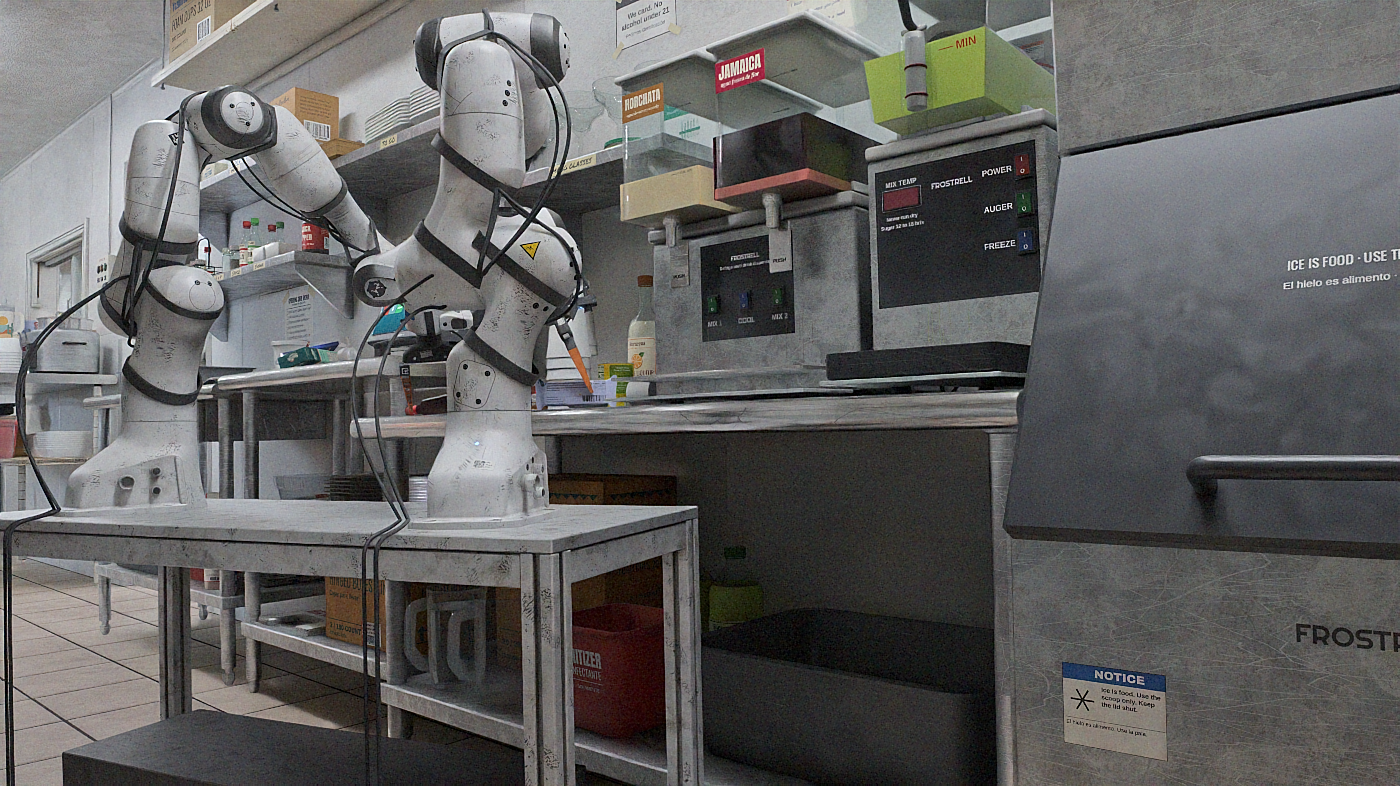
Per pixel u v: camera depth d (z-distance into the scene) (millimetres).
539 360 2498
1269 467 667
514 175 1244
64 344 4468
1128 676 778
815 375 1526
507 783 1267
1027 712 834
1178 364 788
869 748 1306
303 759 1370
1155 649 765
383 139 2472
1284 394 724
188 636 1743
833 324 1505
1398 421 666
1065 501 794
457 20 1306
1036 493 813
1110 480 778
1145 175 892
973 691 1207
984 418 1065
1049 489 808
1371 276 723
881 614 1819
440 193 1236
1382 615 663
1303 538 670
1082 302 871
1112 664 787
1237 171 834
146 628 3551
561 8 2467
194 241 1553
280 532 1142
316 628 2465
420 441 2858
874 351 1208
